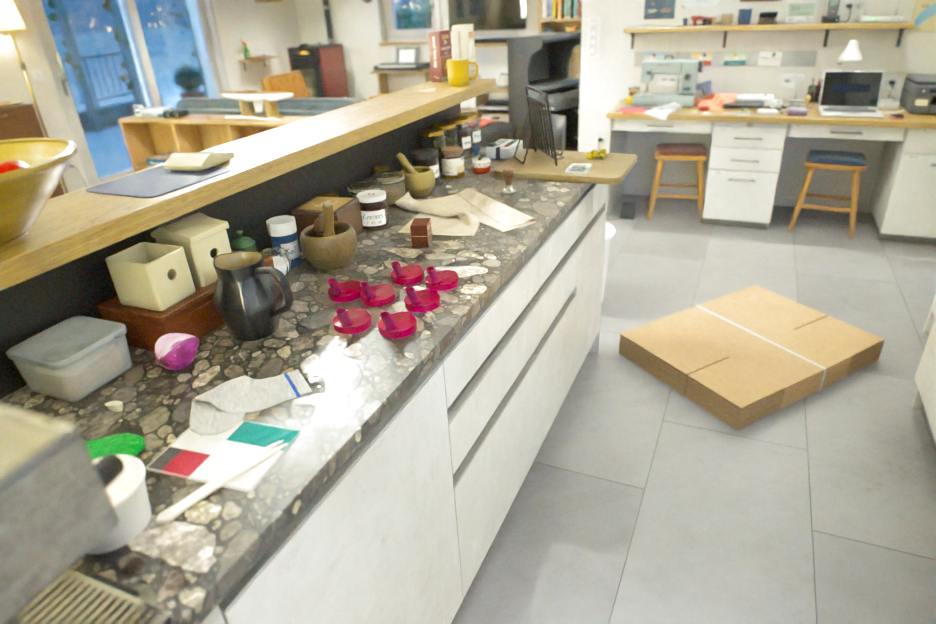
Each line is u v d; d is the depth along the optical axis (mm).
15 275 885
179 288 1148
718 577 1682
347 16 7681
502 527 1888
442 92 2133
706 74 4224
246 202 1498
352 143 1602
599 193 2276
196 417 956
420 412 1135
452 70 2216
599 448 2187
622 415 2348
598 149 4654
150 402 1005
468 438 1389
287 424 933
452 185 2055
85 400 1020
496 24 6900
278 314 1142
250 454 873
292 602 846
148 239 1260
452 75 2225
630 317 3035
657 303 3152
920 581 1626
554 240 1804
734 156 3823
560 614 1611
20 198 850
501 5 6783
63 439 455
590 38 4419
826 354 2455
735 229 4024
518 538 1846
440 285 1318
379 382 1022
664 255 3701
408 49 7508
